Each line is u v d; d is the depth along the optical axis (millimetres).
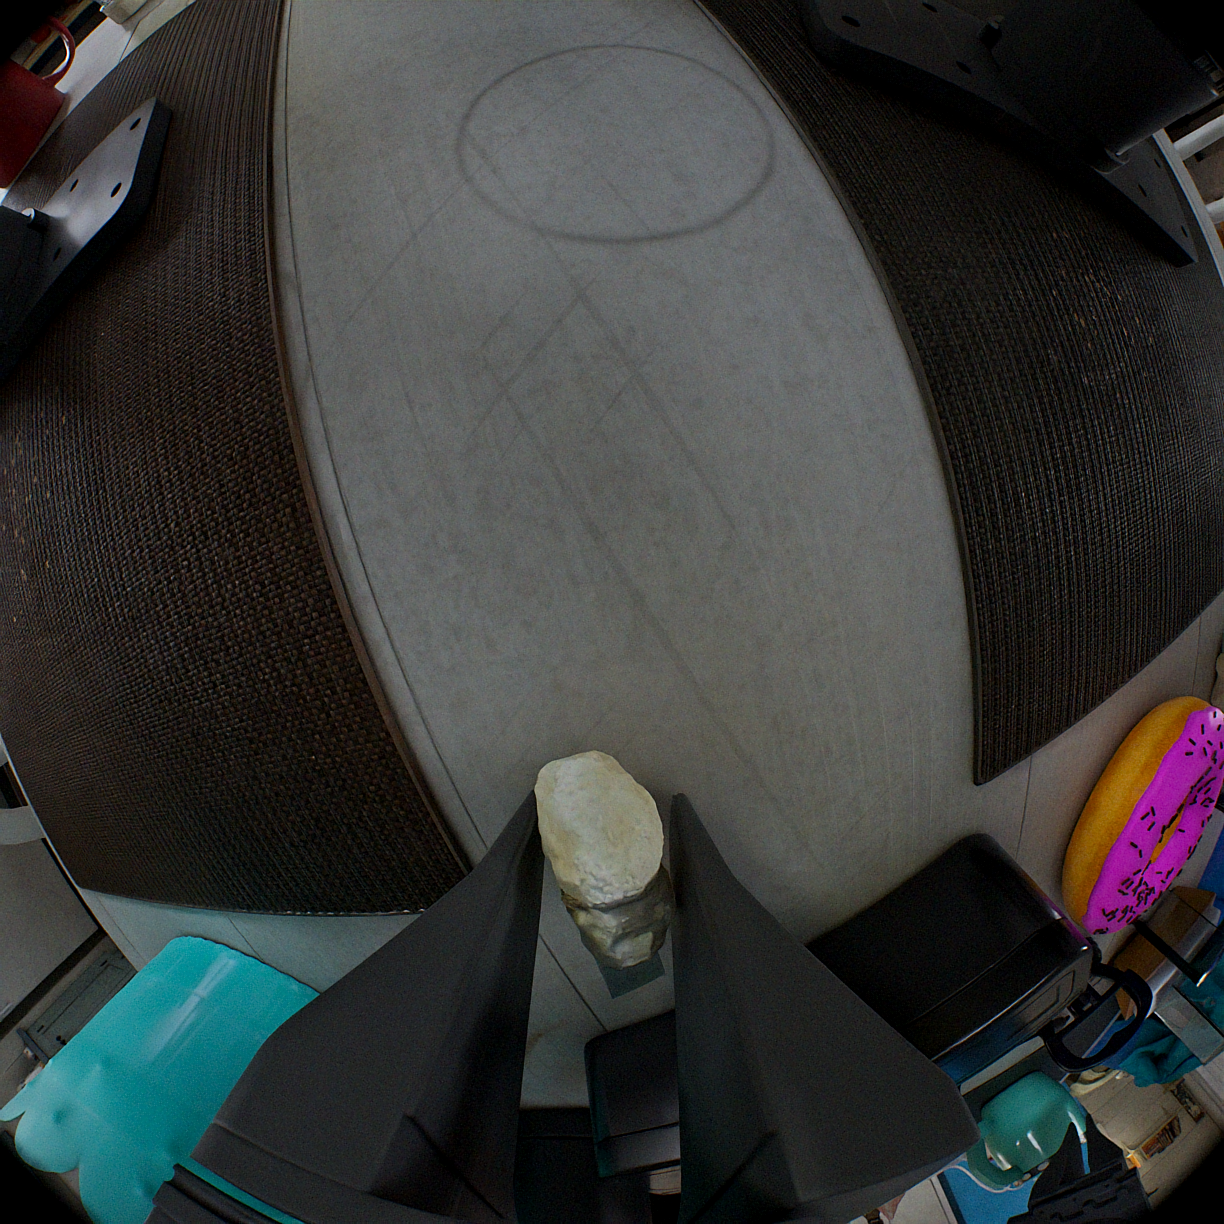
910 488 85
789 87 64
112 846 105
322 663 89
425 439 83
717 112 69
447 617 90
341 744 93
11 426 73
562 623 90
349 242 74
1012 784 99
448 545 87
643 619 90
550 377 82
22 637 88
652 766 95
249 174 66
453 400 82
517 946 64
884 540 87
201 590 86
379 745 93
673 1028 103
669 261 77
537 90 67
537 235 76
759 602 89
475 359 81
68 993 696
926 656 92
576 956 107
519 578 88
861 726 94
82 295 67
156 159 57
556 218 75
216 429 79
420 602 89
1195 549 84
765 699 93
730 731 94
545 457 84
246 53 51
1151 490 81
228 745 93
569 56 64
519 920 66
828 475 85
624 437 84
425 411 82
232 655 89
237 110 59
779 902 103
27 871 844
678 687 92
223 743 93
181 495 82
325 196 71
